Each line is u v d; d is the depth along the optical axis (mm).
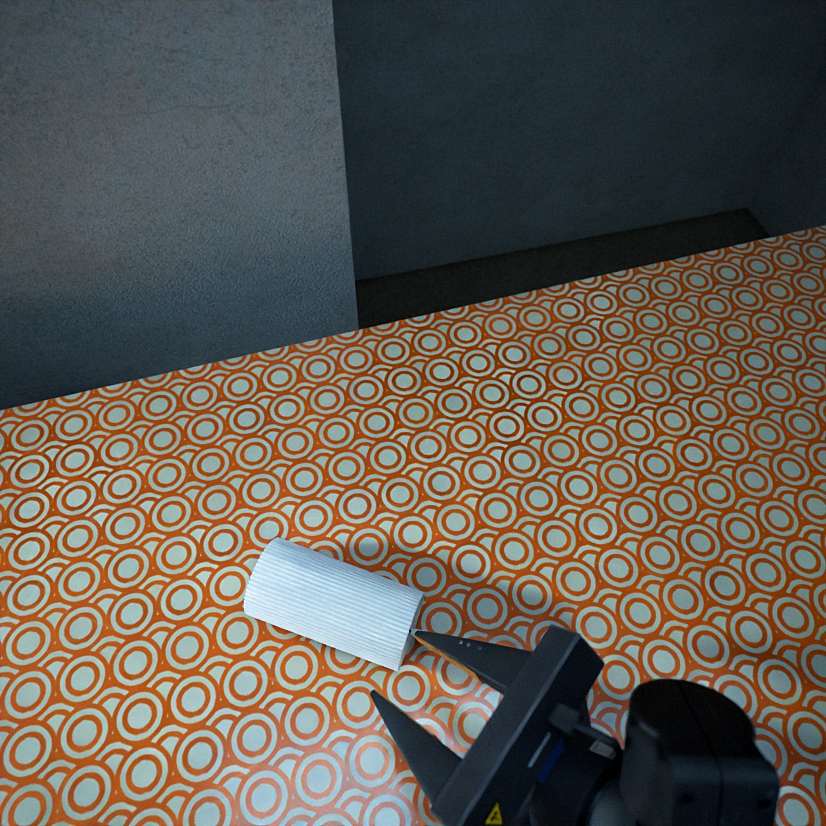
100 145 688
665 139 1930
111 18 595
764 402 797
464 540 696
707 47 1712
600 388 805
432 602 660
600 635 645
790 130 2029
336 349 831
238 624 646
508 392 800
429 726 599
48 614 648
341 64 1492
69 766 578
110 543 688
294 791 570
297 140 744
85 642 634
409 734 461
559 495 726
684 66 1741
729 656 636
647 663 632
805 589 673
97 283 832
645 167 2000
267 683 617
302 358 823
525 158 1850
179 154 720
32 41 594
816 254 936
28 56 603
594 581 674
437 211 1924
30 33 588
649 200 2123
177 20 611
